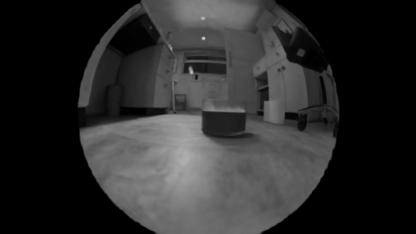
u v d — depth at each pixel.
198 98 2.901
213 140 0.249
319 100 0.512
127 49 0.535
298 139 0.193
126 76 0.770
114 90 0.552
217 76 3.404
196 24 1.877
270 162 0.118
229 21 1.677
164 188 0.069
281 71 0.868
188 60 3.470
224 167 0.122
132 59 0.764
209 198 0.063
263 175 0.090
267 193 0.056
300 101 0.614
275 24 0.911
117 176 0.051
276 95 1.039
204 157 0.153
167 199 0.054
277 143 0.197
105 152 0.079
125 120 0.446
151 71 0.779
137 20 0.228
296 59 0.360
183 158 0.144
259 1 0.433
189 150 0.178
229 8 1.129
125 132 0.226
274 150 0.160
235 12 1.250
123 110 0.997
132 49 0.578
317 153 0.071
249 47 1.775
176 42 2.745
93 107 0.377
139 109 1.199
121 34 0.258
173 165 0.119
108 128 0.213
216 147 0.200
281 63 0.830
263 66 1.281
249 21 1.487
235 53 1.776
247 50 1.777
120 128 0.256
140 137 0.213
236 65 1.782
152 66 0.777
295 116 0.751
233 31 1.751
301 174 0.056
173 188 0.072
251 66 1.793
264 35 1.549
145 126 0.358
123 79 0.770
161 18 1.320
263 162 0.123
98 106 0.477
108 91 0.502
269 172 0.093
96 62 0.086
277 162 0.112
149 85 0.784
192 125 0.468
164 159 0.131
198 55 3.471
